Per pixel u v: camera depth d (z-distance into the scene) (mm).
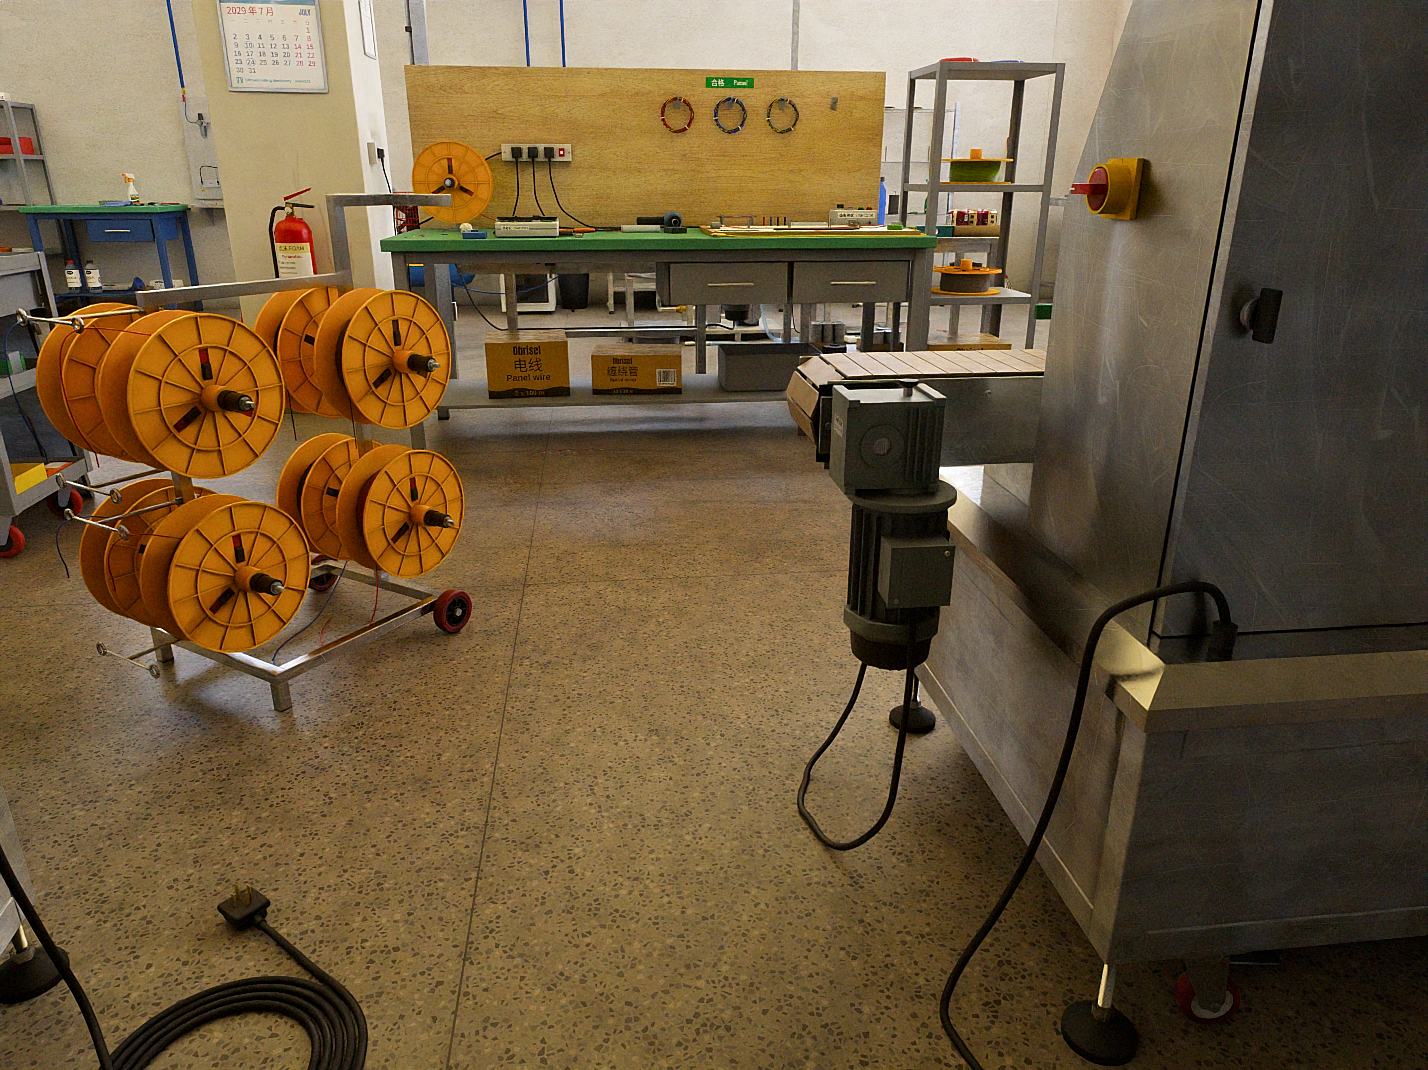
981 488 1626
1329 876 1145
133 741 1850
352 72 3965
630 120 4014
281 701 1944
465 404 3764
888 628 1388
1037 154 8158
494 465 3617
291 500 2298
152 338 1661
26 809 1651
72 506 3037
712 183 4135
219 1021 1238
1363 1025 1234
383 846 1561
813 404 1446
